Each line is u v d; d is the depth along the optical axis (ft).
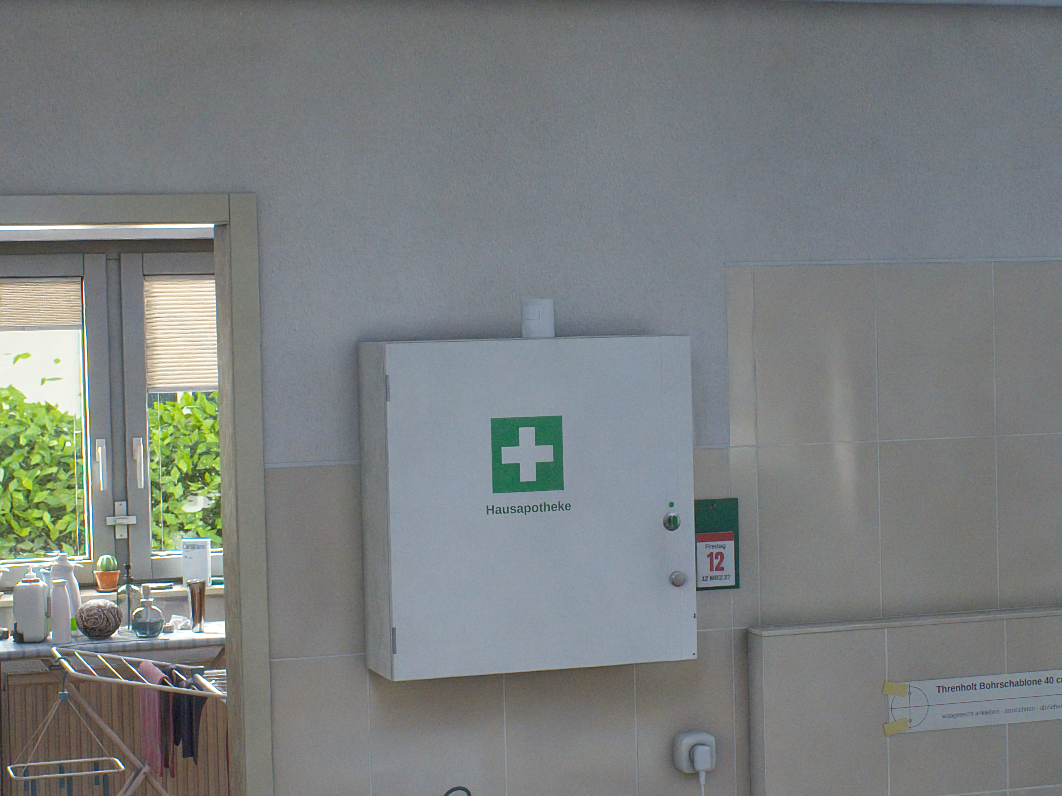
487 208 13.731
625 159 13.994
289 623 13.419
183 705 18.365
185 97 13.161
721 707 14.272
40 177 12.921
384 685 13.604
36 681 23.699
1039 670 14.695
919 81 14.592
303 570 13.437
